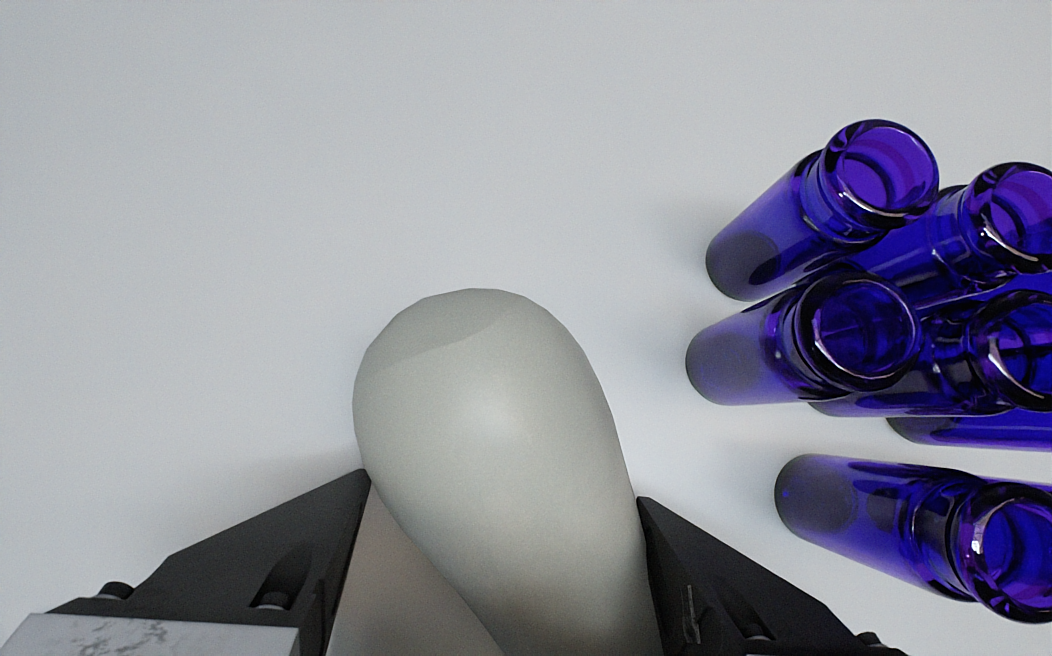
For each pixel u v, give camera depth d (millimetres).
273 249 210
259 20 229
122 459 192
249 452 194
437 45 230
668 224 218
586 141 224
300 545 111
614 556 138
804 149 227
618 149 224
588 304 210
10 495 189
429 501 127
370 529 191
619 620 137
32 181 211
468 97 226
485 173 219
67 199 210
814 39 238
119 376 198
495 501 124
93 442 193
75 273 205
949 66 238
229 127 219
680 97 230
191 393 198
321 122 221
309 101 223
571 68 230
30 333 200
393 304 207
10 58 221
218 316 204
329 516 124
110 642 80
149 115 219
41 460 191
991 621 193
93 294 204
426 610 186
